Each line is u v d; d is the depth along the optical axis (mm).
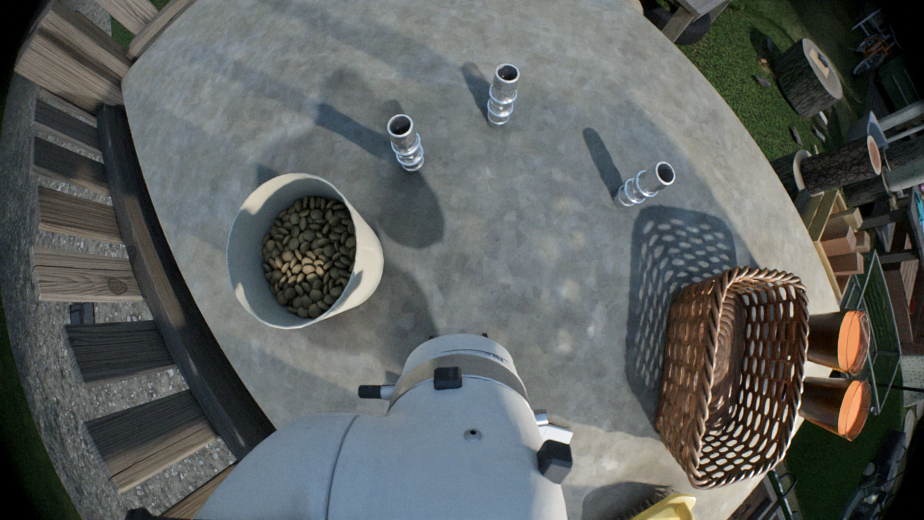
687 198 379
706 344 266
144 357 304
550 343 364
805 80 1239
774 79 1507
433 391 128
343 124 389
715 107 392
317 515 73
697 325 288
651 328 364
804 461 1144
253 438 360
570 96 391
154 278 366
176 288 404
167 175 388
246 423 368
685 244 373
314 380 361
